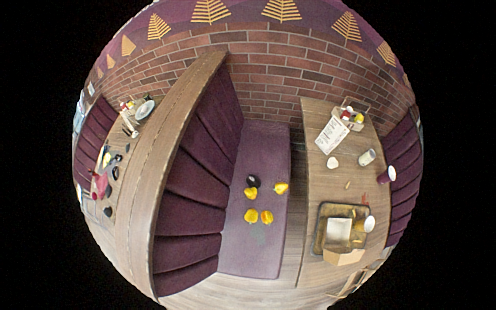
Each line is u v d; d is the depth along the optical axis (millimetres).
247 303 712
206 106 552
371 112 791
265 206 823
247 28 516
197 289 795
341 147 674
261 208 819
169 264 286
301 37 508
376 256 303
